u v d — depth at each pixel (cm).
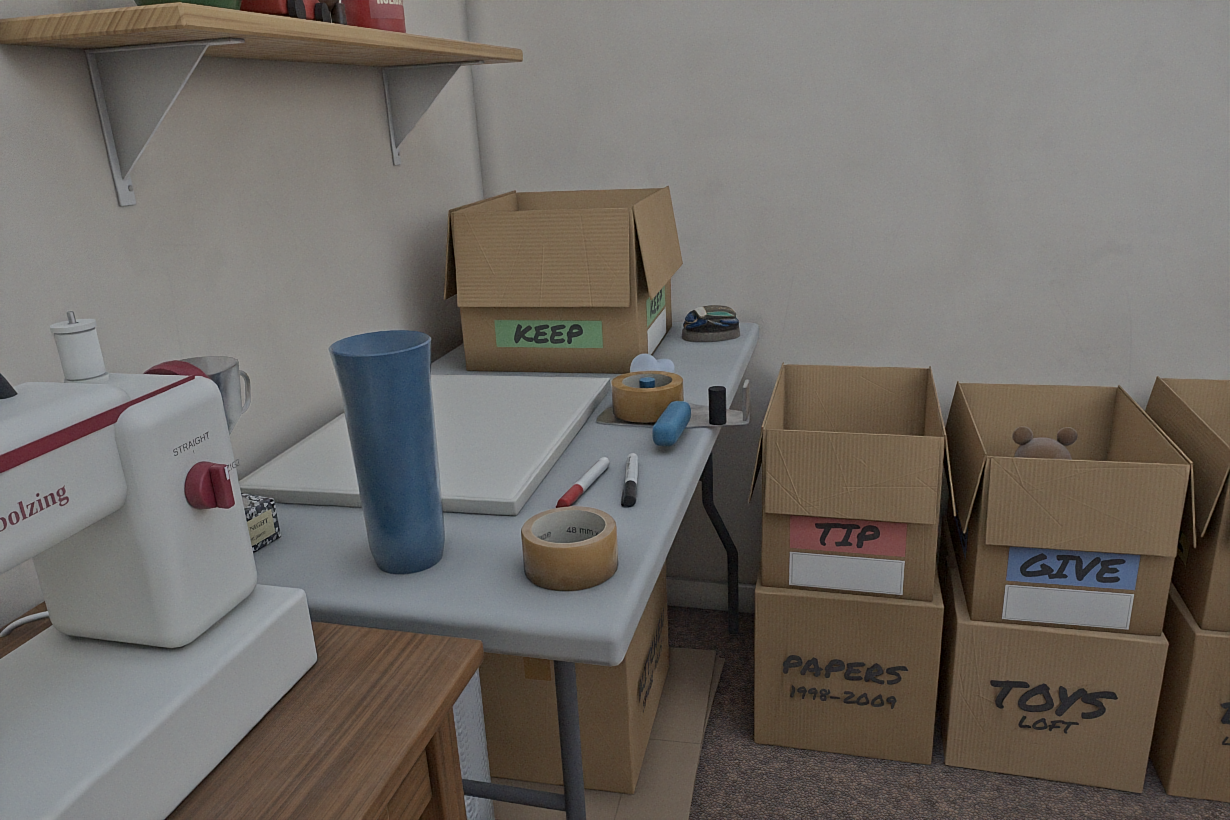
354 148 149.9
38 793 53.7
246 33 90.1
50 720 60.4
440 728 78.4
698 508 214.3
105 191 100.6
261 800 62.7
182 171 111.9
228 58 119.3
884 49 172.1
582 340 158.4
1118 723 154.0
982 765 163.8
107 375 68.6
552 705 156.4
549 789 161.8
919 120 174.6
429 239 177.6
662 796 158.8
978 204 176.8
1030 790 159.1
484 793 106.3
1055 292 178.5
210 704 64.9
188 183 113.0
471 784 107.1
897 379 186.0
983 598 154.0
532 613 84.4
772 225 188.2
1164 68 161.6
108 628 67.4
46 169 93.2
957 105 172.0
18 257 90.4
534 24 187.1
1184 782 154.9
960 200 177.4
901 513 150.5
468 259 156.7
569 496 106.1
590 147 192.6
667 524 101.8
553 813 156.2
